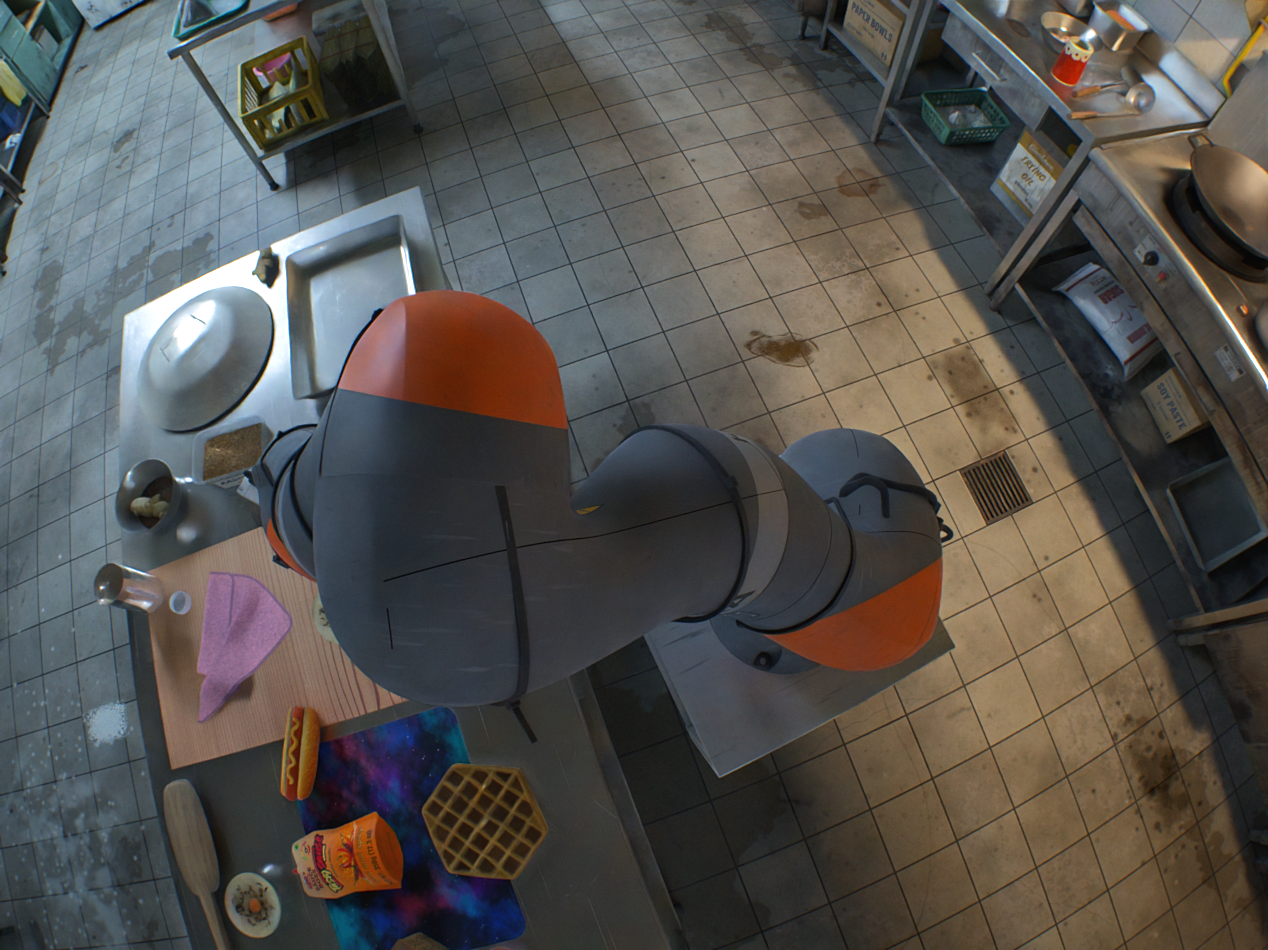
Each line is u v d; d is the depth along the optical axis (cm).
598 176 235.4
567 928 79.9
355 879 79.2
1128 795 146.2
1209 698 152.8
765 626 48.8
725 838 153.5
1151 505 158.7
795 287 212.0
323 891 80.9
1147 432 166.2
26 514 199.6
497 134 248.4
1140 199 126.1
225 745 90.7
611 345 207.3
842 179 229.5
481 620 27.7
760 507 39.9
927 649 89.1
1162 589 166.8
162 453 111.2
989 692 161.6
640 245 221.6
